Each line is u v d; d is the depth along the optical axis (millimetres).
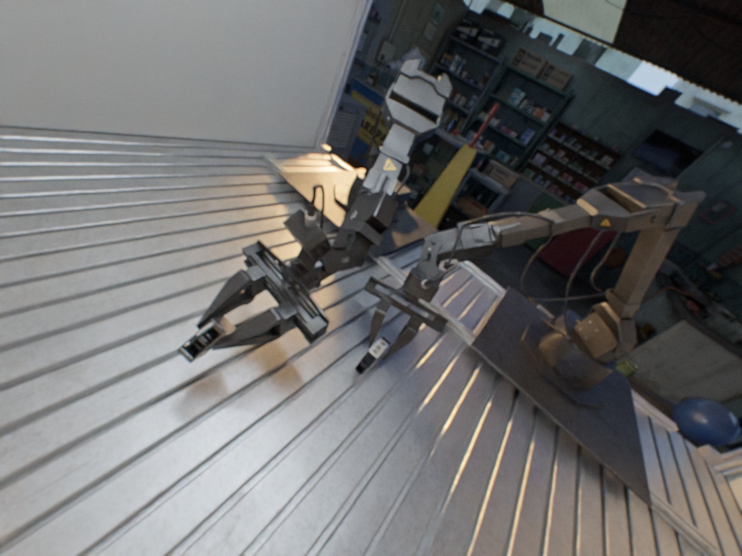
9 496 233
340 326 520
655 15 2599
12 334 311
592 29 3395
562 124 3817
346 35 907
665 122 3372
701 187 3360
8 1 448
